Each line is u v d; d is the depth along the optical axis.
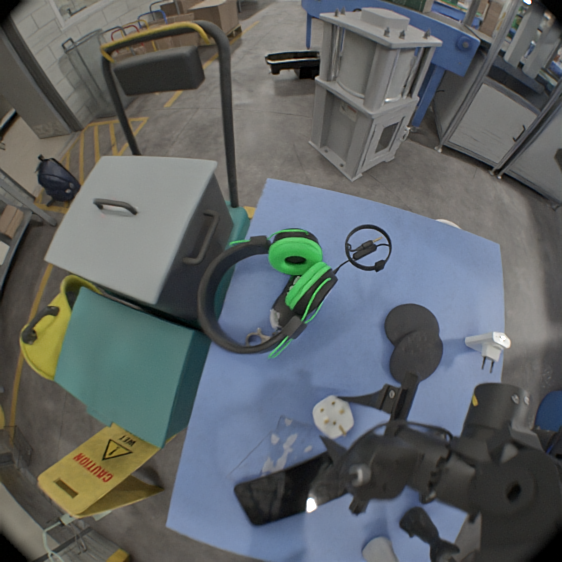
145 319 0.569
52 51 0.993
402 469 0.130
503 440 0.109
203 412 0.297
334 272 0.292
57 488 0.384
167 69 0.387
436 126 1.596
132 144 0.616
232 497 0.255
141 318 0.570
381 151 1.297
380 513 0.237
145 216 0.458
